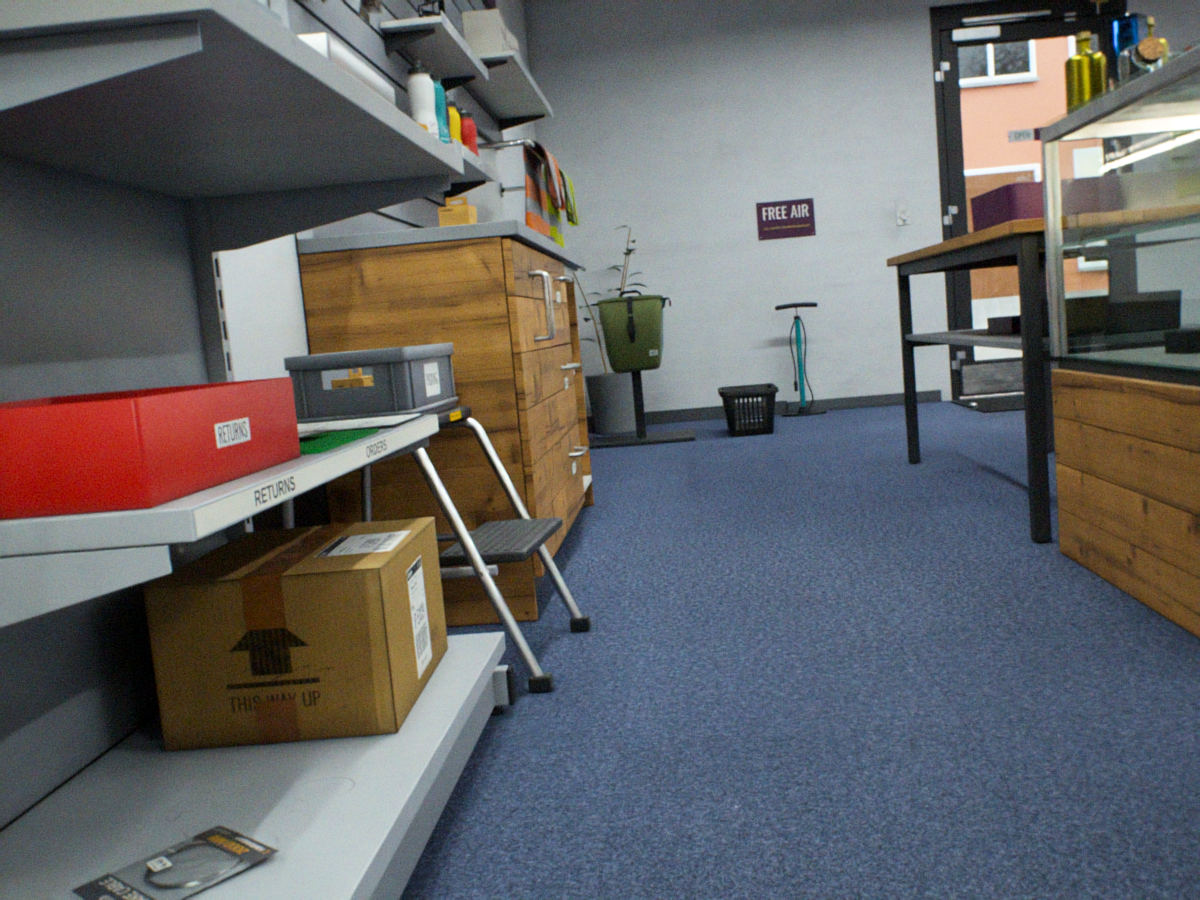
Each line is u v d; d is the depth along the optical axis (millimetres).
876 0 6834
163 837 1193
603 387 6725
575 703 1951
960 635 2150
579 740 1774
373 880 1099
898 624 2259
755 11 6874
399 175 1791
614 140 6999
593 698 1969
